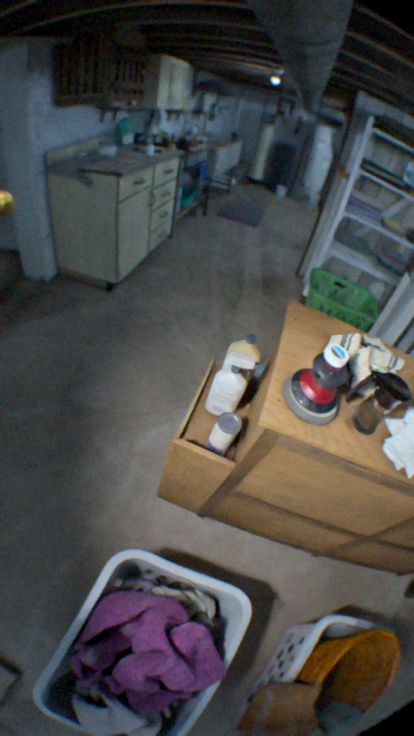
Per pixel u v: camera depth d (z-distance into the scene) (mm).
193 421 1046
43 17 608
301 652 640
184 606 797
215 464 852
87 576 1052
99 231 1844
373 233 2006
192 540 1196
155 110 2316
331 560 1130
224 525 1247
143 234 2150
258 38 931
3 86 1098
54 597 971
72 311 2042
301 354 762
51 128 1470
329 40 300
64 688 607
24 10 549
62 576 1037
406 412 667
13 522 1152
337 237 1929
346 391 695
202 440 1002
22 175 1569
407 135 1111
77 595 993
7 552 1060
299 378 655
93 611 708
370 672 514
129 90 1337
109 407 1593
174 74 1820
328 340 812
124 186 1613
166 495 1246
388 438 607
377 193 1760
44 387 1630
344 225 2097
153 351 1870
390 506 645
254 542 1198
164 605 671
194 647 563
